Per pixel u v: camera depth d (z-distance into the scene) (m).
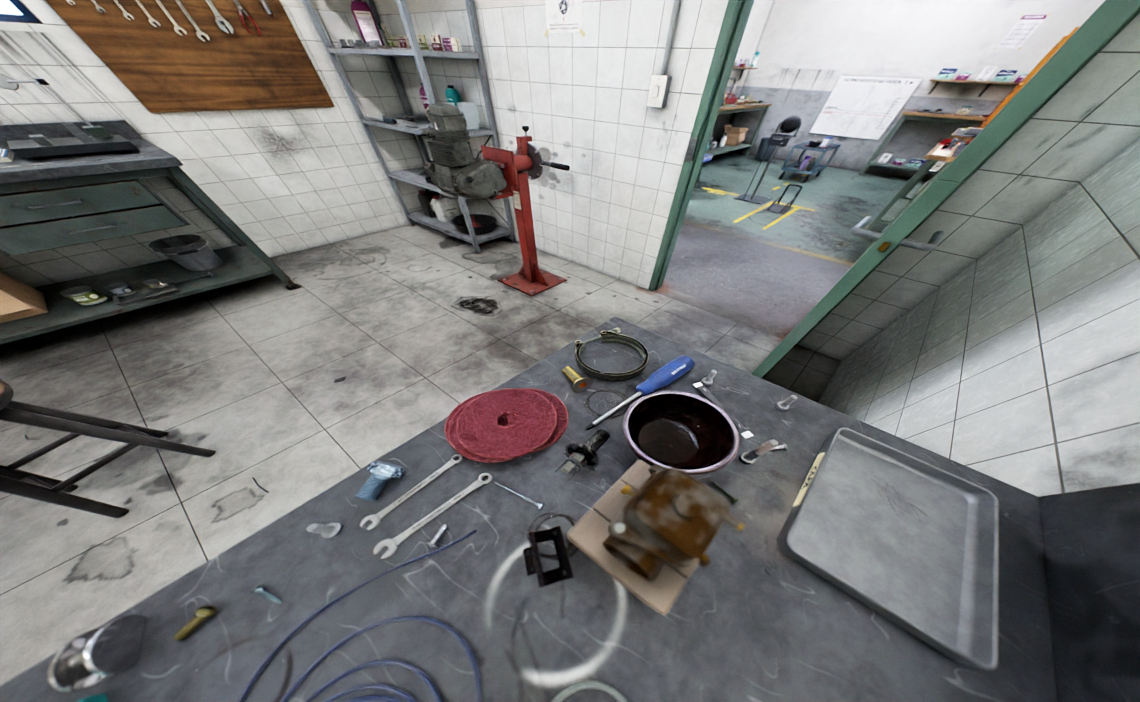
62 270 1.772
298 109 2.011
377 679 0.230
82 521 1.020
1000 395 0.542
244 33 1.695
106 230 1.425
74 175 1.267
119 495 1.083
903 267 1.279
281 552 0.287
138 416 1.317
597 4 1.284
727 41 1.141
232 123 1.864
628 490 0.258
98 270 1.859
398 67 2.164
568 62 1.499
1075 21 3.409
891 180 4.806
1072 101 0.832
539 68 1.600
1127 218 0.612
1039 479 0.385
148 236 1.909
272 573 0.275
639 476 0.286
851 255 2.731
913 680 0.239
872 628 0.260
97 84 1.514
